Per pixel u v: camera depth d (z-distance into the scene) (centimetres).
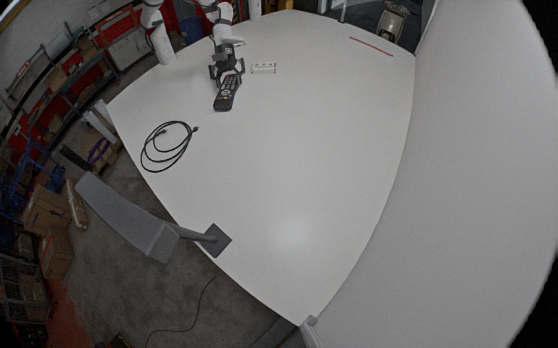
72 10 89.7
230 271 33.1
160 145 49.9
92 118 112.5
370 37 93.9
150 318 84.2
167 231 9.6
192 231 24.2
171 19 306.5
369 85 61.6
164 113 57.1
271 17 109.1
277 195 41.2
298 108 54.5
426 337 5.3
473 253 6.8
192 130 50.4
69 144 182.9
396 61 76.6
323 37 86.0
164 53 70.9
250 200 40.8
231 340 81.2
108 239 114.9
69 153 102.1
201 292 99.9
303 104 55.4
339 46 79.9
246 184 42.8
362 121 51.6
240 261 34.2
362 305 18.8
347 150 46.4
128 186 141.7
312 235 36.3
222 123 52.6
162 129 53.2
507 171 5.4
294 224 37.7
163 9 268.7
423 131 35.3
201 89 62.1
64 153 96.0
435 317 6.3
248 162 45.7
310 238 36.0
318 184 42.1
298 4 354.6
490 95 9.2
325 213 38.5
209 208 40.1
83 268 95.3
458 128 18.2
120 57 231.3
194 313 91.1
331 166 44.2
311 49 76.3
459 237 10.0
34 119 116.0
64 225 109.7
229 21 49.3
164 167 46.0
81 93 223.2
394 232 26.1
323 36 86.9
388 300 14.8
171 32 330.6
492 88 8.5
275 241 36.1
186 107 57.5
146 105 60.8
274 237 36.6
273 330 76.4
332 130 49.9
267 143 48.3
